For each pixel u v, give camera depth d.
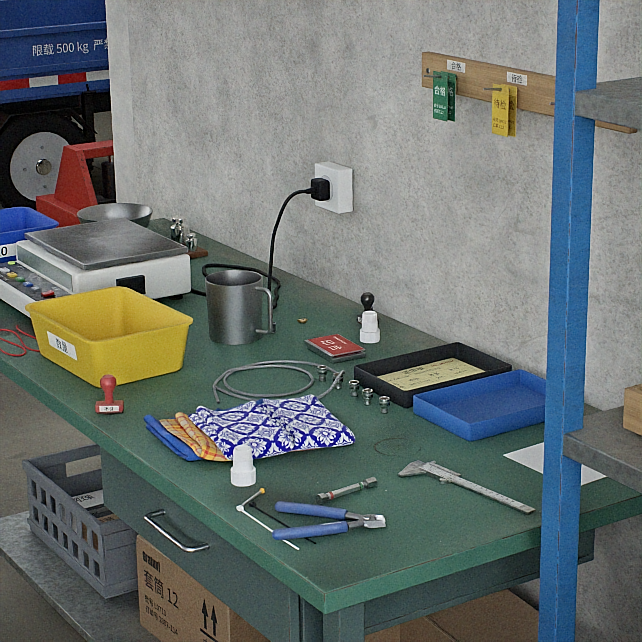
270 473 2.291
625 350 2.445
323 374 2.645
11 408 4.800
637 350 2.422
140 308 2.827
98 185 7.641
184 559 2.374
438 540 2.074
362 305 3.056
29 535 3.562
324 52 3.024
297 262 3.253
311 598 1.968
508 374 2.596
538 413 2.450
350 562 2.017
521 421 2.435
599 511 2.163
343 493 2.205
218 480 2.270
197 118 3.515
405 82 2.816
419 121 2.800
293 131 3.174
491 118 2.625
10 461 4.408
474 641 2.658
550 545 1.998
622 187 2.386
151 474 2.322
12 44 6.646
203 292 3.131
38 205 6.569
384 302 3.001
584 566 2.627
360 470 2.296
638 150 2.342
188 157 3.586
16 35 6.630
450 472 2.268
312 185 3.024
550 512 1.986
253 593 2.196
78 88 6.855
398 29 2.805
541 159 2.535
